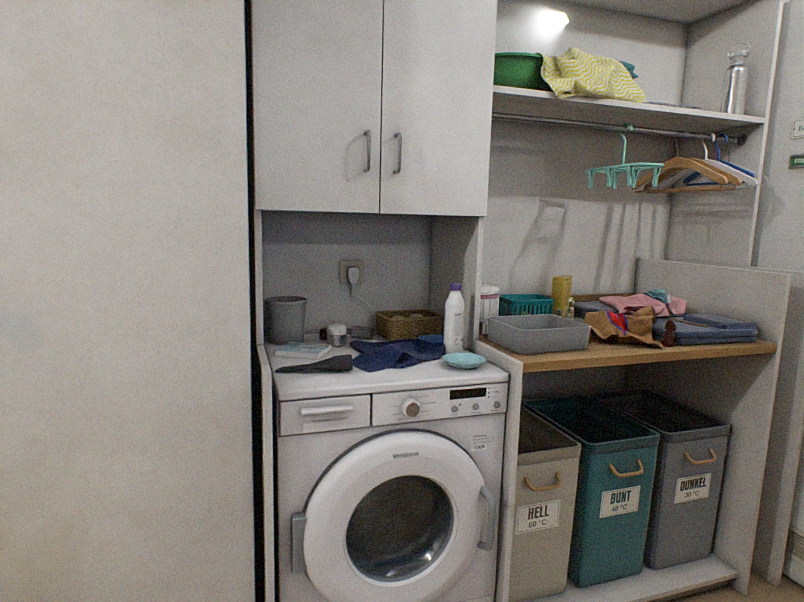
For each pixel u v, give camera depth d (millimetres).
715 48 2004
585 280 2144
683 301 1857
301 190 1337
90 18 975
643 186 2167
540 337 1436
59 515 1087
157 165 1048
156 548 1162
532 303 1869
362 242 1817
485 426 1387
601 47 2004
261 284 1358
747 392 1752
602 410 1950
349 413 1247
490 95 1464
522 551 1587
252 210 1400
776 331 1654
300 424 1211
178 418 1135
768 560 1855
